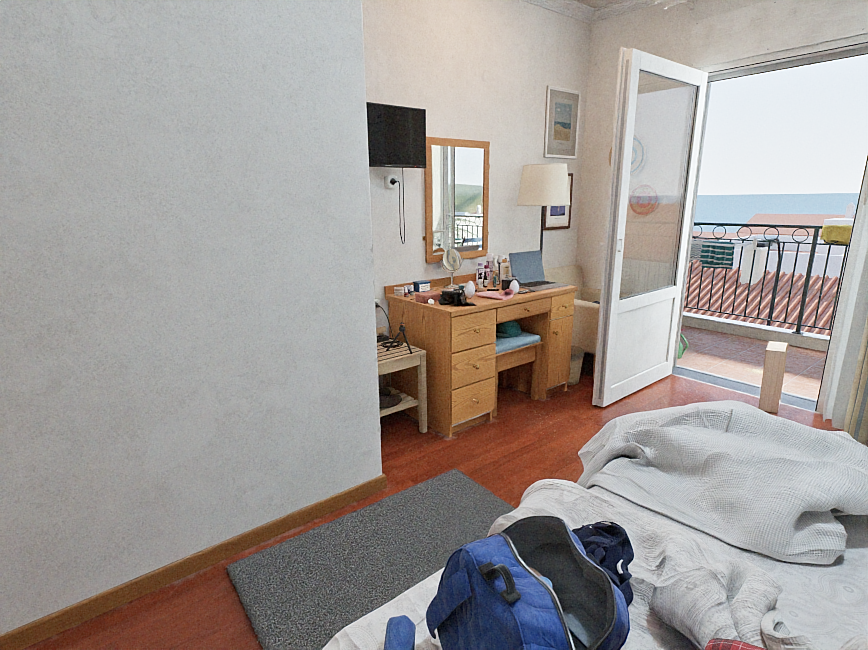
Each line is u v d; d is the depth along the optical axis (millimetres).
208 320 1708
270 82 1687
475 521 2077
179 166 1564
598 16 3750
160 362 1639
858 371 2617
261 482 1953
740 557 1184
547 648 703
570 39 3712
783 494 1193
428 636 964
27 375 1426
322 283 1953
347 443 2178
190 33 1515
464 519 2087
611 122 3828
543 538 961
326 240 1928
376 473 2315
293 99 1746
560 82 3734
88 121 1402
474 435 2858
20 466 1457
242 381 1826
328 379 2054
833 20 2731
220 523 1879
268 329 1850
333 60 1809
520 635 707
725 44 3143
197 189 1609
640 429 1567
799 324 4439
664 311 3518
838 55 2838
